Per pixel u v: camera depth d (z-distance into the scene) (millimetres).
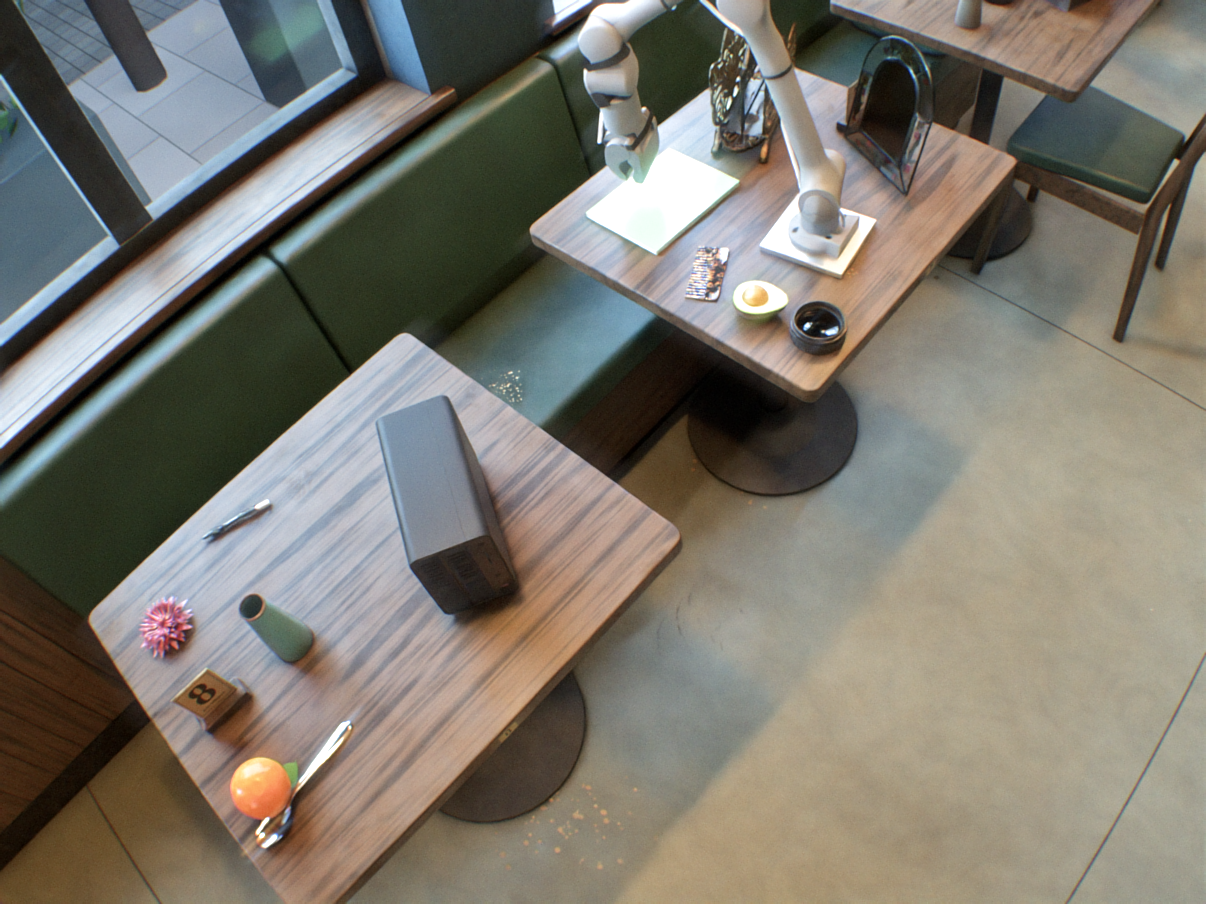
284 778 973
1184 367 2053
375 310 1623
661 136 1625
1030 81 1634
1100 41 1673
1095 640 1709
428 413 1102
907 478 1989
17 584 1415
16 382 1321
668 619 1876
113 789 1792
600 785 1694
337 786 1012
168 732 1075
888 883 1513
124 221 1394
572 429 1761
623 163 1444
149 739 1854
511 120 1655
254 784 945
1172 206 2078
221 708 1066
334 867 956
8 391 1312
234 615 1164
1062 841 1500
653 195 1514
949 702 1689
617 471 2104
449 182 1616
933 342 2198
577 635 1088
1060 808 1535
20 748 1594
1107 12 1738
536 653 1081
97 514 1363
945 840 1540
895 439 2052
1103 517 1861
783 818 1611
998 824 1540
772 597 1873
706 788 1664
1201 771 1519
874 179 1487
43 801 1712
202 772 1039
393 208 1552
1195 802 1489
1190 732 1566
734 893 1544
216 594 1187
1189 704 1598
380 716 1058
